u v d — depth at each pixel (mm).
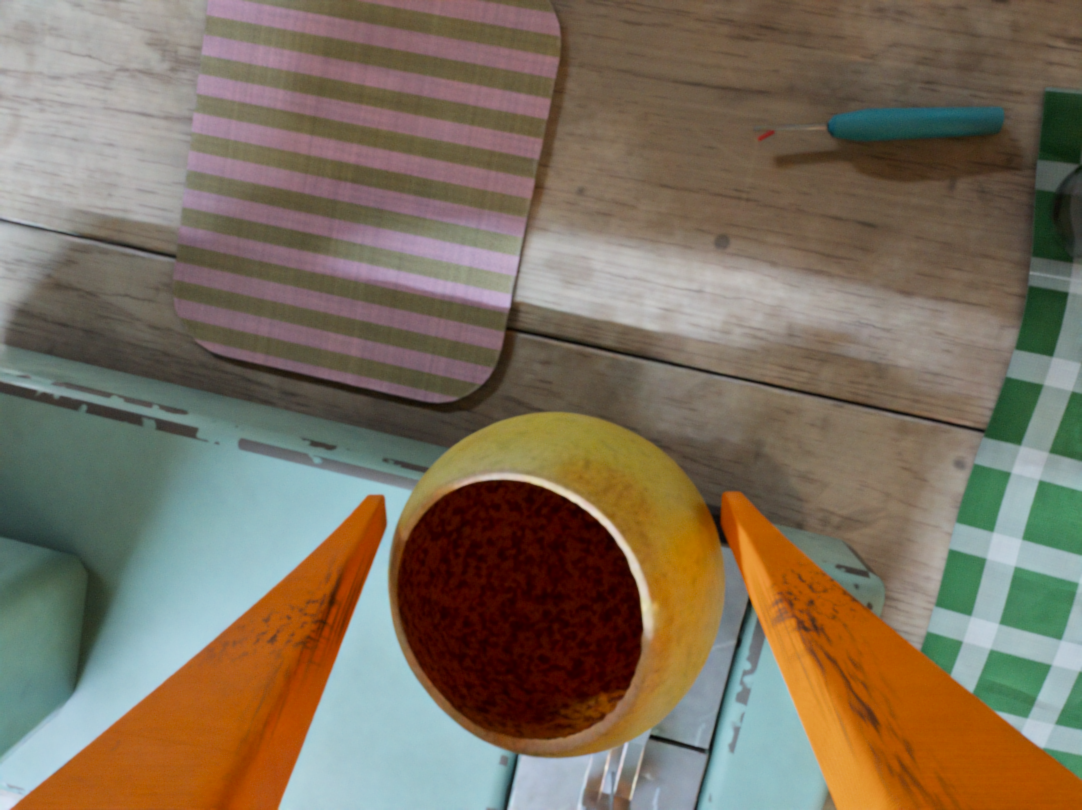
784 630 123
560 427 161
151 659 320
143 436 307
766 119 319
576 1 322
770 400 334
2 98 360
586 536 206
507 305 340
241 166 347
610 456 155
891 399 328
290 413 344
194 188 351
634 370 340
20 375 315
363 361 352
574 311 340
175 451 306
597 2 321
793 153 319
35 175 363
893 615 340
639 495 150
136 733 97
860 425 331
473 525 202
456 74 329
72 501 315
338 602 132
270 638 117
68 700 328
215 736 96
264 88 341
